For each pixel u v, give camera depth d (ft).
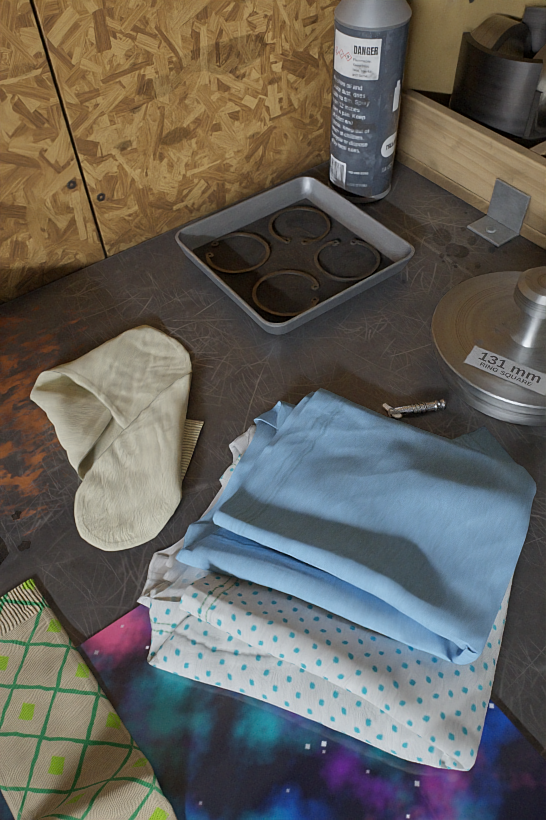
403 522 1.309
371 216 2.126
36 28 1.526
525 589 1.313
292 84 2.066
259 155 2.166
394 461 1.420
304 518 1.328
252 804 1.087
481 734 1.097
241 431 1.589
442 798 1.083
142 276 1.974
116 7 1.604
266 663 1.171
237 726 1.164
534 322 1.541
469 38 1.975
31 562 1.388
